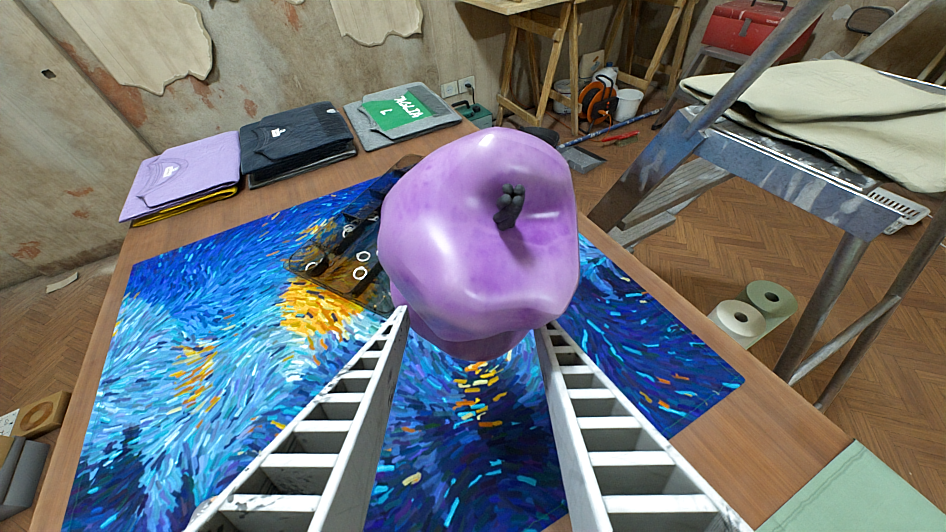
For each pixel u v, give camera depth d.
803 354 0.433
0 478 0.953
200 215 0.661
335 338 0.439
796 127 0.377
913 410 0.944
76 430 0.388
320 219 0.613
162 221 0.660
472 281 0.084
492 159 0.086
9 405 1.234
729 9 1.633
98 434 0.381
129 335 0.475
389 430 0.356
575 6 1.550
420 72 1.951
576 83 1.856
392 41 1.776
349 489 0.082
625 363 0.380
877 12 1.170
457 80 2.087
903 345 1.070
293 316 0.470
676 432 0.328
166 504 0.327
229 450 0.357
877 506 0.275
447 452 0.336
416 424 0.357
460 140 0.094
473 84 2.147
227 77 1.555
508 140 0.086
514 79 2.268
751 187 1.656
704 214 1.561
